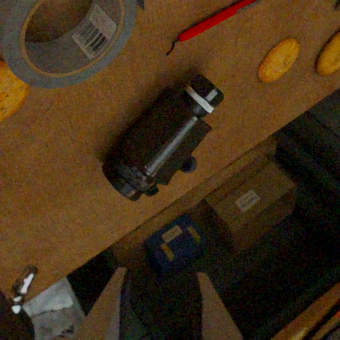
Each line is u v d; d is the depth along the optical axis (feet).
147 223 6.905
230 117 2.191
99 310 0.545
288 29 2.030
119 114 1.741
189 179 2.321
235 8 1.711
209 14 1.692
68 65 1.293
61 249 2.055
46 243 1.965
